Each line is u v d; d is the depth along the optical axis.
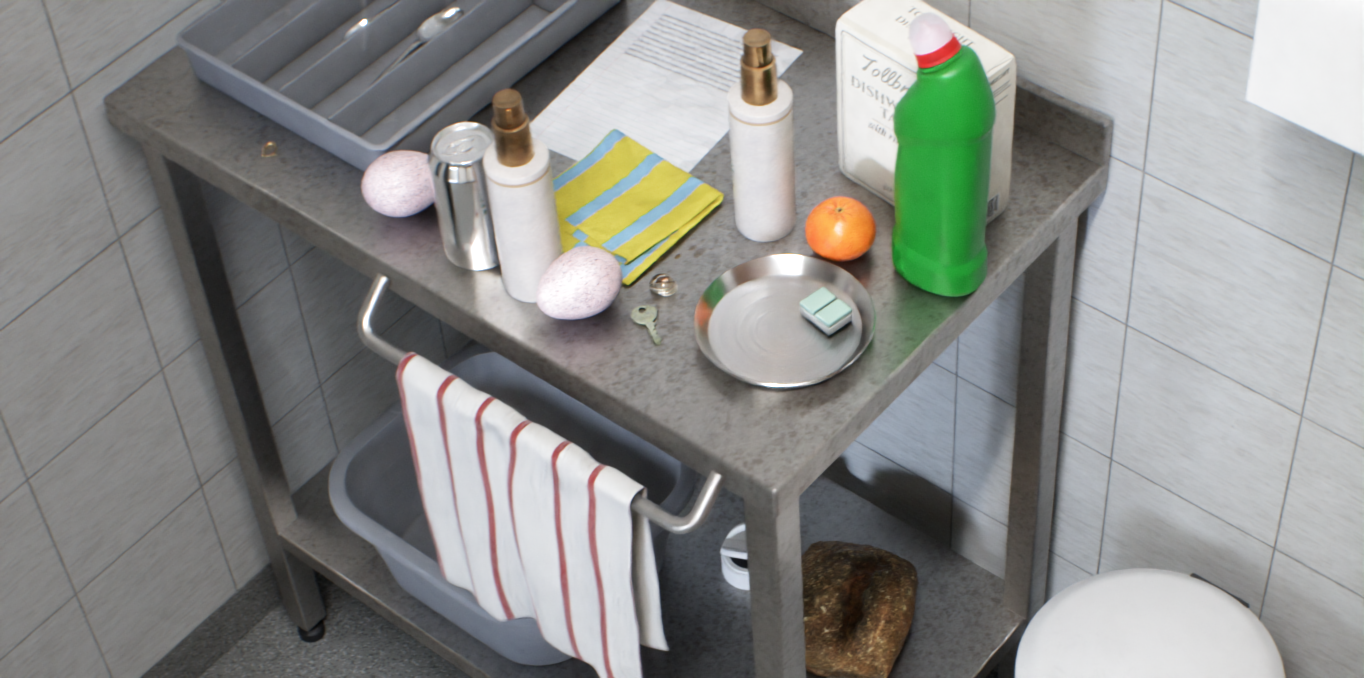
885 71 1.975
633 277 2.035
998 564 2.680
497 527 2.133
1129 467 2.405
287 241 2.602
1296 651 2.423
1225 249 2.104
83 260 2.349
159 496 2.631
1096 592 2.346
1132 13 1.988
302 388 2.755
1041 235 2.074
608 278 1.976
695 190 2.094
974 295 2.018
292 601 2.823
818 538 2.690
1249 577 2.394
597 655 2.174
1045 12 2.055
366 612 2.917
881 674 2.531
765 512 1.948
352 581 2.667
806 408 1.938
